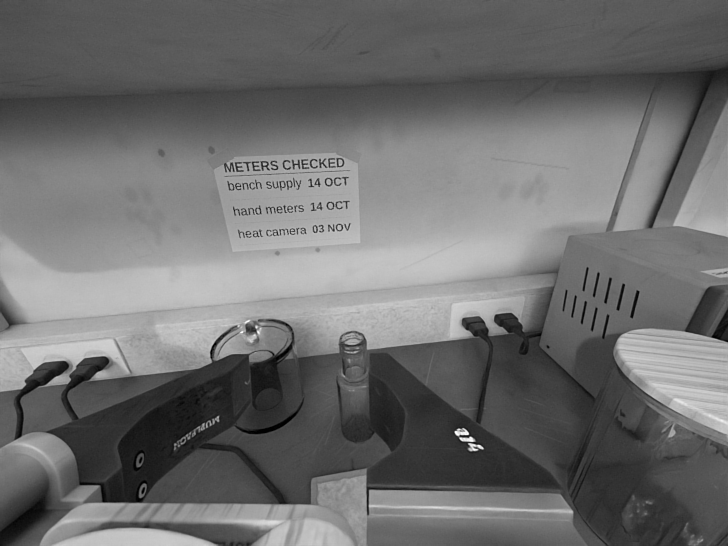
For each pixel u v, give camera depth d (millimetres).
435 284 505
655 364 207
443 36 204
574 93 407
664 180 477
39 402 424
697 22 208
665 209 478
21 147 363
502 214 471
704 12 190
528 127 419
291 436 354
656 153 457
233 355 142
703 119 421
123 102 355
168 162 387
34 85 283
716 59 338
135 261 437
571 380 412
